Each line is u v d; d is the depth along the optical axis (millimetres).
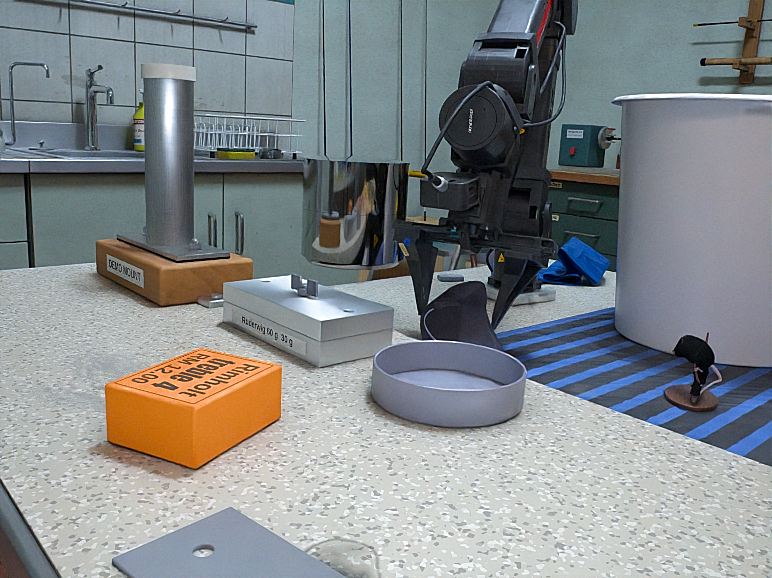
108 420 329
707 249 681
